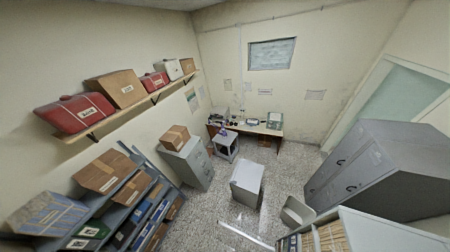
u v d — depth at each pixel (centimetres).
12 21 74.9
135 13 135.2
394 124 100.9
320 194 160.5
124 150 145.7
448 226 80.3
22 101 81.7
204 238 191.9
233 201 227.6
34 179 90.6
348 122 218.3
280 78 226.2
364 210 112.5
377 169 87.0
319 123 255.4
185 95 231.9
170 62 155.8
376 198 96.3
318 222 71.5
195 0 154.8
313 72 200.6
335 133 241.6
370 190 93.1
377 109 200.6
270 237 181.8
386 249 42.6
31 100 84.7
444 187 69.7
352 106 199.3
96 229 107.7
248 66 241.2
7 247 80.2
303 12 159.6
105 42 115.8
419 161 75.4
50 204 83.0
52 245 87.2
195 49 239.2
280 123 243.4
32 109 85.6
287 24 174.6
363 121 108.6
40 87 87.2
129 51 135.3
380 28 146.0
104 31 114.0
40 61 85.7
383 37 149.6
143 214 155.3
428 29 109.0
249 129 273.2
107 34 116.3
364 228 47.4
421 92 168.3
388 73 168.4
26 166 86.7
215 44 230.4
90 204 107.5
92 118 94.4
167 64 151.7
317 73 199.4
